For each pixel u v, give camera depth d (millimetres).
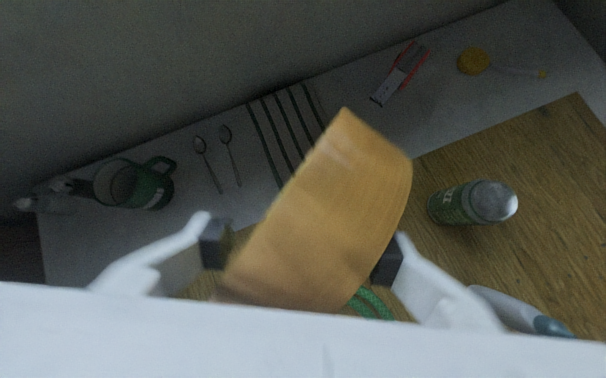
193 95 402
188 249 81
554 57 459
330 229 75
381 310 361
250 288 82
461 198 306
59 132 365
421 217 405
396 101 456
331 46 421
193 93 398
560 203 398
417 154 431
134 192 343
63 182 367
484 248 389
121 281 63
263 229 74
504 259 384
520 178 411
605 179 403
